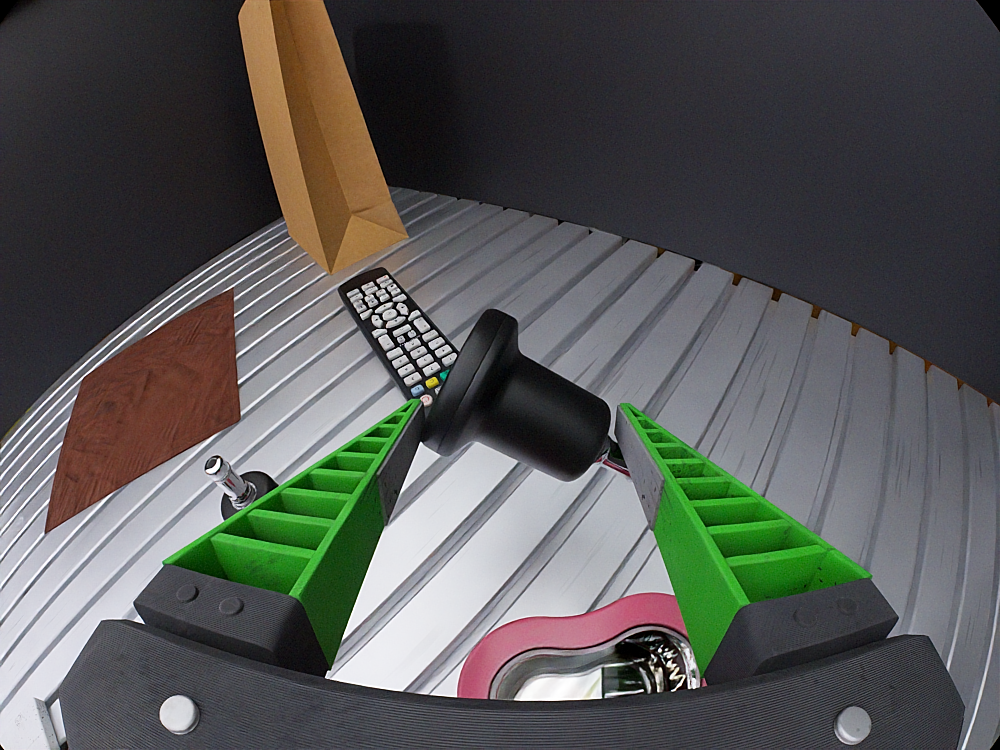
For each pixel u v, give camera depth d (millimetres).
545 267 417
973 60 94
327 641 72
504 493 253
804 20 177
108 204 402
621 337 318
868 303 278
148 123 395
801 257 305
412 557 218
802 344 290
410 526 231
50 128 277
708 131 294
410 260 444
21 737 87
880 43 146
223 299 457
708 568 75
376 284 374
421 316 336
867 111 189
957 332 218
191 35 369
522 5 310
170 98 401
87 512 252
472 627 193
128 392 359
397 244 477
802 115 230
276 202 619
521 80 375
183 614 54
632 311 339
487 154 474
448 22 369
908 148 181
